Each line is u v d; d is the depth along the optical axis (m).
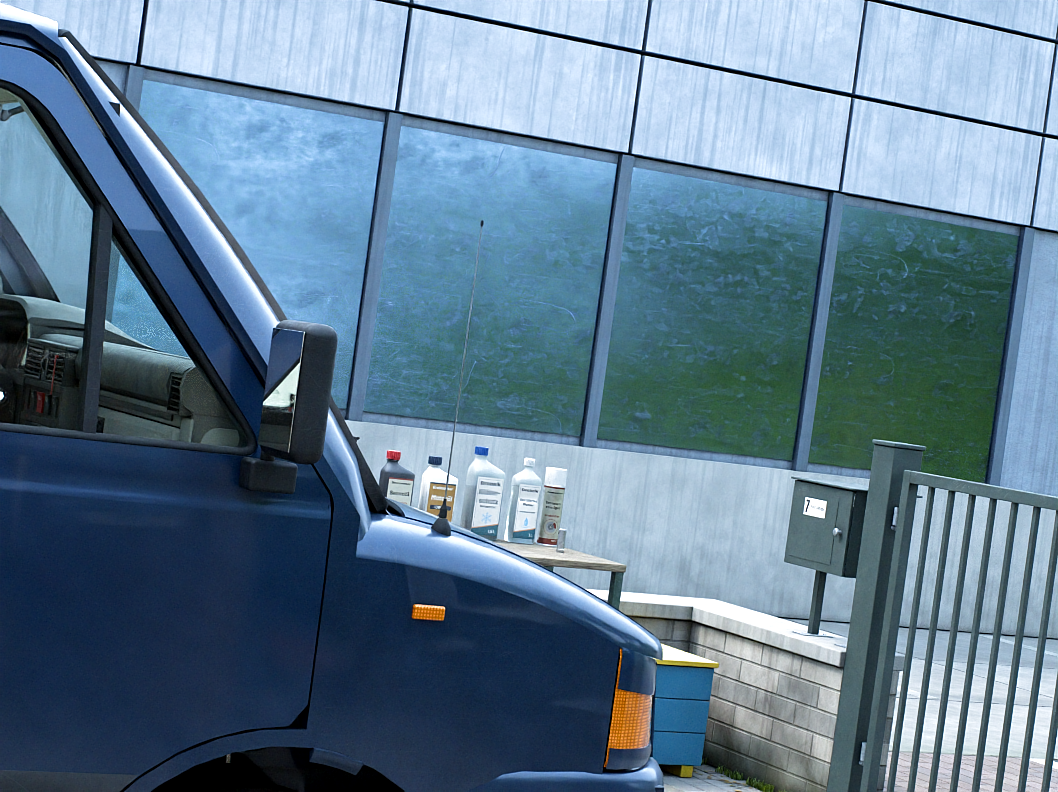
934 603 7.758
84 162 3.862
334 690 4.038
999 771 7.384
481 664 4.180
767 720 8.479
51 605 3.799
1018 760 9.946
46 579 3.792
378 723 4.083
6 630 3.767
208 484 3.916
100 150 3.878
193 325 3.921
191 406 4.044
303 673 4.009
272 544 3.970
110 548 3.839
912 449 8.032
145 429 4.209
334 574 4.024
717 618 8.802
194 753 3.931
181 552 3.895
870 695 8.028
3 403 4.975
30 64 3.842
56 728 3.818
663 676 8.357
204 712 3.932
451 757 4.164
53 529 3.794
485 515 7.105
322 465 4.013
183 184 3.992
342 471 4.037
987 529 7.563
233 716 3.957
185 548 3.898
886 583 8.022
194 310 3.925
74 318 4.910
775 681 8.462
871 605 8.013
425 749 4.134
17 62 3.832
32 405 4.746
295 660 4.000
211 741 3.944
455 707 4.158
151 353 4.337
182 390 4.034
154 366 4.186
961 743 7.573
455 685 4.154
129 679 3.867
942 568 7.752
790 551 8.452
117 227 3.884
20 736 3.792
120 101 3.996
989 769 9.597
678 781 8.355
